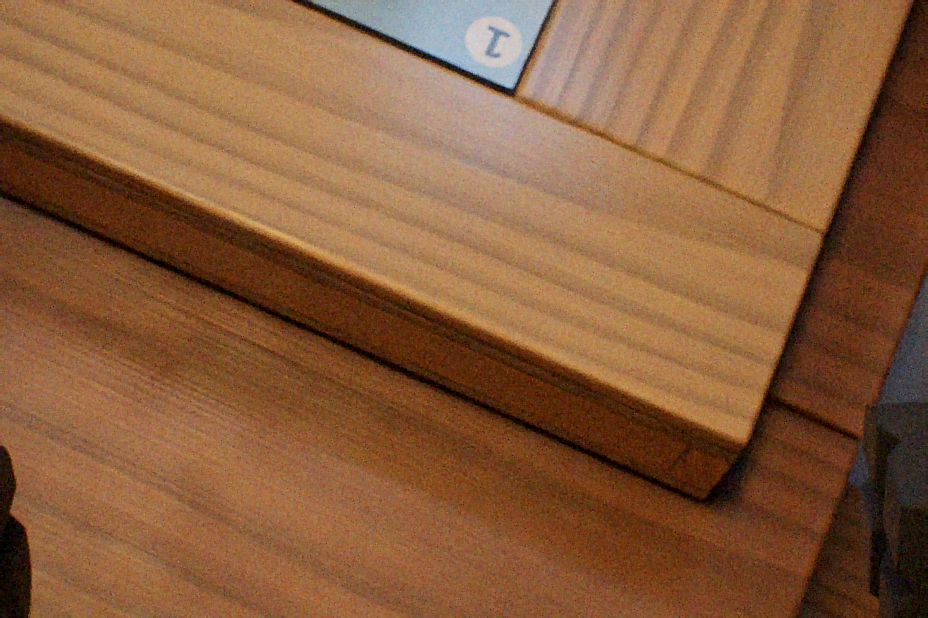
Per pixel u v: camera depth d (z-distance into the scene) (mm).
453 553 587
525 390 582
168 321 600
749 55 605
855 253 642
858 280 638
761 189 590
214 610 571
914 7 679
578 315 567
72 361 591
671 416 562
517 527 593
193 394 593
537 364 566
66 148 563
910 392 1459
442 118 583
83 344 593
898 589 180
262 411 594
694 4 609
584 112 590
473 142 581
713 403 563
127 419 587
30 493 575
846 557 923
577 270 572
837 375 626
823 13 615
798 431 617
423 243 567
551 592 587
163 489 581
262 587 575
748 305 576
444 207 572
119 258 604
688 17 607
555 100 590
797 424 618
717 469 579
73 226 606
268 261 575
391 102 582
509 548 590
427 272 565
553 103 590
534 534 593
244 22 584
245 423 592
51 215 606
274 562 578
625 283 572
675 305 572
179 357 596
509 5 599
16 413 583
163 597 570
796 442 615
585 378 562
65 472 579
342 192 569
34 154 573
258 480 586
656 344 567
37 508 574
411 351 589
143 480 581
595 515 598
